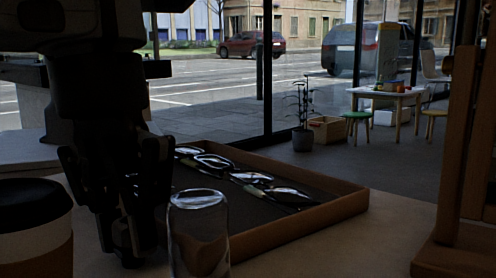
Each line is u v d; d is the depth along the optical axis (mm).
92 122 369
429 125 4038
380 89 3990
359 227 464
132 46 370
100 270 385
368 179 2959
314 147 3840
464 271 343
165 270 383
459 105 353
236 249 385
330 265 387
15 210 248
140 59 366
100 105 337
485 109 342
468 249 377
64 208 271
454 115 356
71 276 292
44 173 920
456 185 368
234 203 515
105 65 337
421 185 2828
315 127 3970
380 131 4457
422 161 3370
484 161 344
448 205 375
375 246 422
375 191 571
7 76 1803
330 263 391
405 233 449
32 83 1638
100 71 335
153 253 413
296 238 436
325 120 4269
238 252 388
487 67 339
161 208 502
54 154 963
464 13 6761
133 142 347
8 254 251
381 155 3554
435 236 388
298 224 432
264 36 3733
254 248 400
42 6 301
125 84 346
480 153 346
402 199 542
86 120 372
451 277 343
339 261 394
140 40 359
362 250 414
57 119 1044
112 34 330
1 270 252
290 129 4183
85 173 377
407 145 3870
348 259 398
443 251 374
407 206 520
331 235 446
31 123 1933
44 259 262
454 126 358
